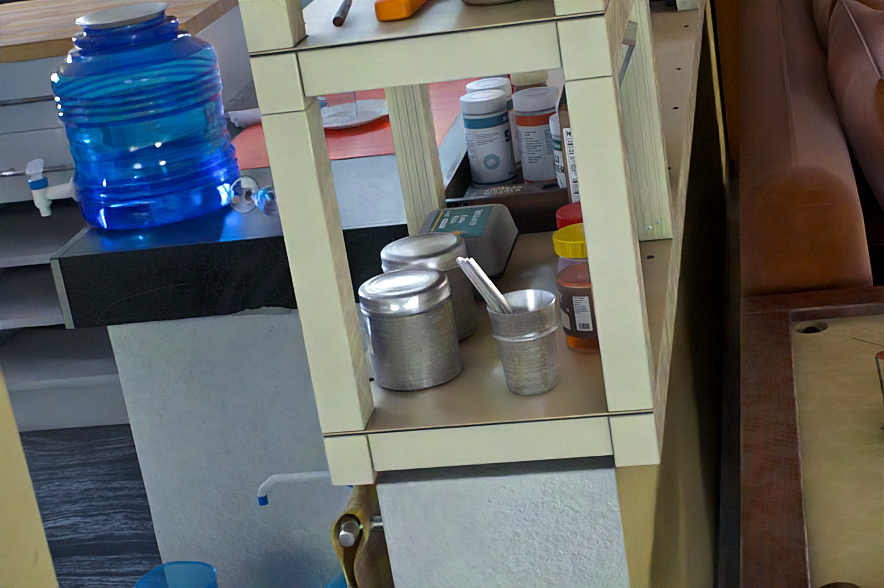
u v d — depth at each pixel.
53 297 4.050
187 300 2.423
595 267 1.463
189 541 2.646
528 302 1.595
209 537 2.638
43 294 4.085
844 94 2.692
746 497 1.779
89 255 2.421
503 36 1.409
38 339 4.270
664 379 1.646
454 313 1.718
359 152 2.741
